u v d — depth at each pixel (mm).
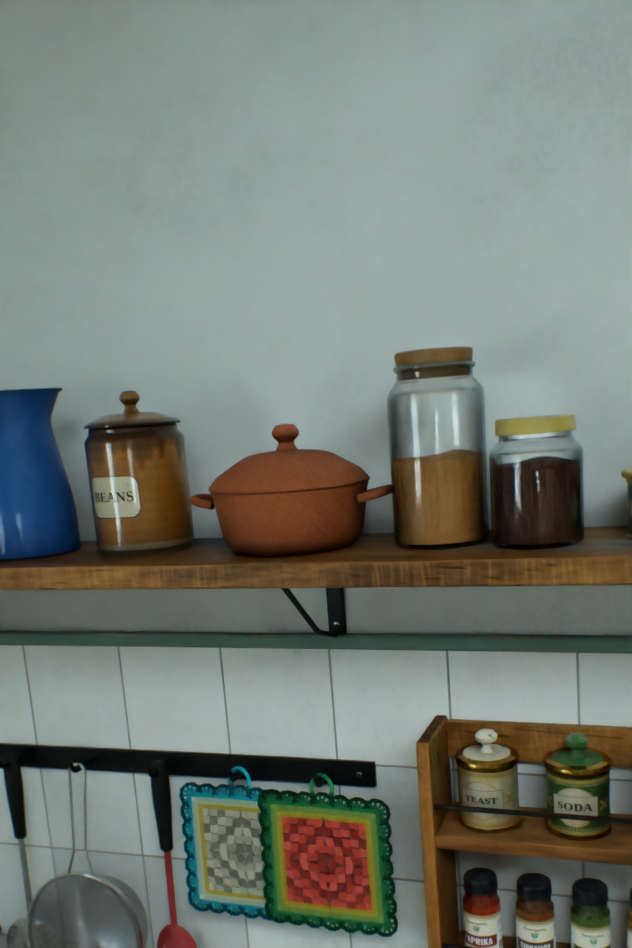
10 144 1176
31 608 1319
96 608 1286
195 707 1261
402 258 1057
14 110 1164
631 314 995
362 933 1255
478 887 1113
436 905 1099
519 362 1041
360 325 1088
